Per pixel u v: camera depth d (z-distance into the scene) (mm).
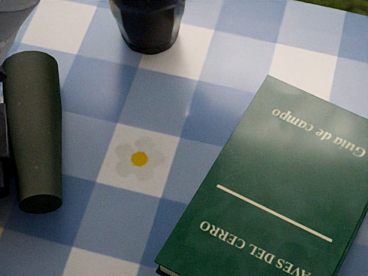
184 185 630
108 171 636
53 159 603
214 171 607
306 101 640
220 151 646
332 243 575
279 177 604
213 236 578
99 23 717
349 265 593
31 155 596
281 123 629
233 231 580
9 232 608
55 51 701
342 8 1691
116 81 683
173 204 621
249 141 621
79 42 706
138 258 597
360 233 606
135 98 673
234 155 614
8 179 596
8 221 613
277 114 634
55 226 611
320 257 569
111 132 656
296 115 633
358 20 719
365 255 597
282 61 694
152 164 640
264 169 607
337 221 584
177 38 707
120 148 648
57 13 724
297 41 705
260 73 687
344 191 597
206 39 707
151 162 641
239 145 619
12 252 599
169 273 584
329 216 586
